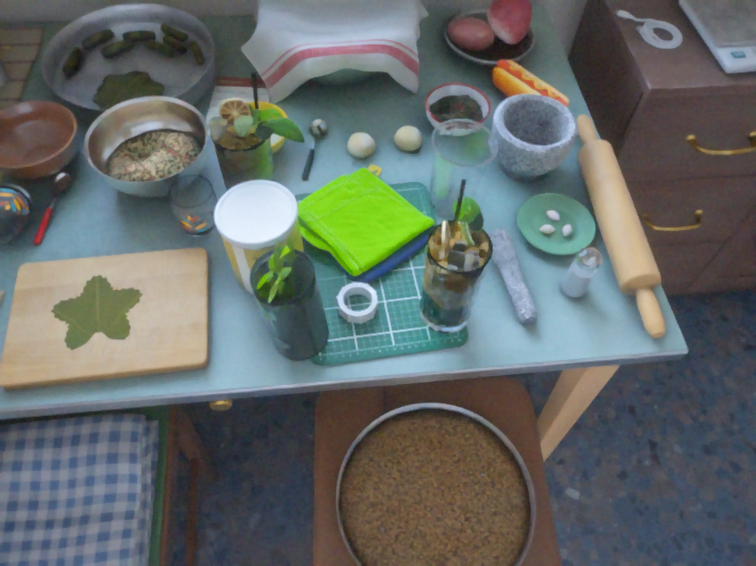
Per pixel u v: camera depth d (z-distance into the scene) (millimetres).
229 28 1240
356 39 1043
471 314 909
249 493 1497
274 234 812
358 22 1086
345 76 1086
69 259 916
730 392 1684
